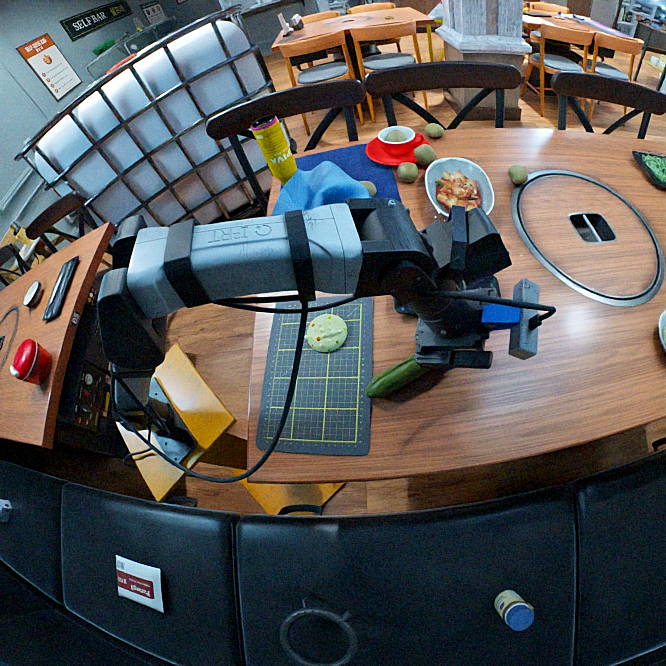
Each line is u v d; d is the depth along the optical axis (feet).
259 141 1.755
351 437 1.534
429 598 1.764
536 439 1.315
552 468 3.145
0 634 1.205
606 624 1.234
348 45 6.176
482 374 1.517
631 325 1.376
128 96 2.995
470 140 2.297
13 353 2.772
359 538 2.092
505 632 1.479
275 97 2.423
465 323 1.170
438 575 1.833
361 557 2.019
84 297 2.800
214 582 2.114
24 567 2.414
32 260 5.427
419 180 2.178
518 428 1.362
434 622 1.667
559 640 1.313
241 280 0.805
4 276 4.382
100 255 3.048
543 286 1.621
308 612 1.693
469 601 1.680
